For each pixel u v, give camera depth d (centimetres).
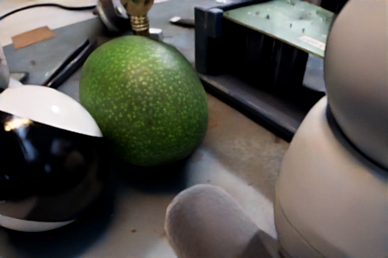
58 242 16.4
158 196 18.2
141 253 15.8
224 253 7.6
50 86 25.6
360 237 9.2
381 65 6.4
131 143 15.6
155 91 14.7
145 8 23.1
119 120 15.1
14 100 12.5
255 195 17.9
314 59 26.1
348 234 9.4
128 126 15.1
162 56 15.2
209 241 7.8
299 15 21.4
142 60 14.8
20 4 47.5
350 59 7.2
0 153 11.9
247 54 22.6
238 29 23.2
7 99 12.6
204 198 8.5
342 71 7.7
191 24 33.7
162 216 17.2
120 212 17.6
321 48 17.6
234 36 23.4
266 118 21.3
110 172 19.7
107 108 15.2
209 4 21.7
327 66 8.5
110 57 15.3
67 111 13.4
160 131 15.2
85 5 42.5
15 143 12.0
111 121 15.3
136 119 14.8
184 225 8.3
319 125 10.1
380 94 6.8
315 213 10.1
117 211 17.6
